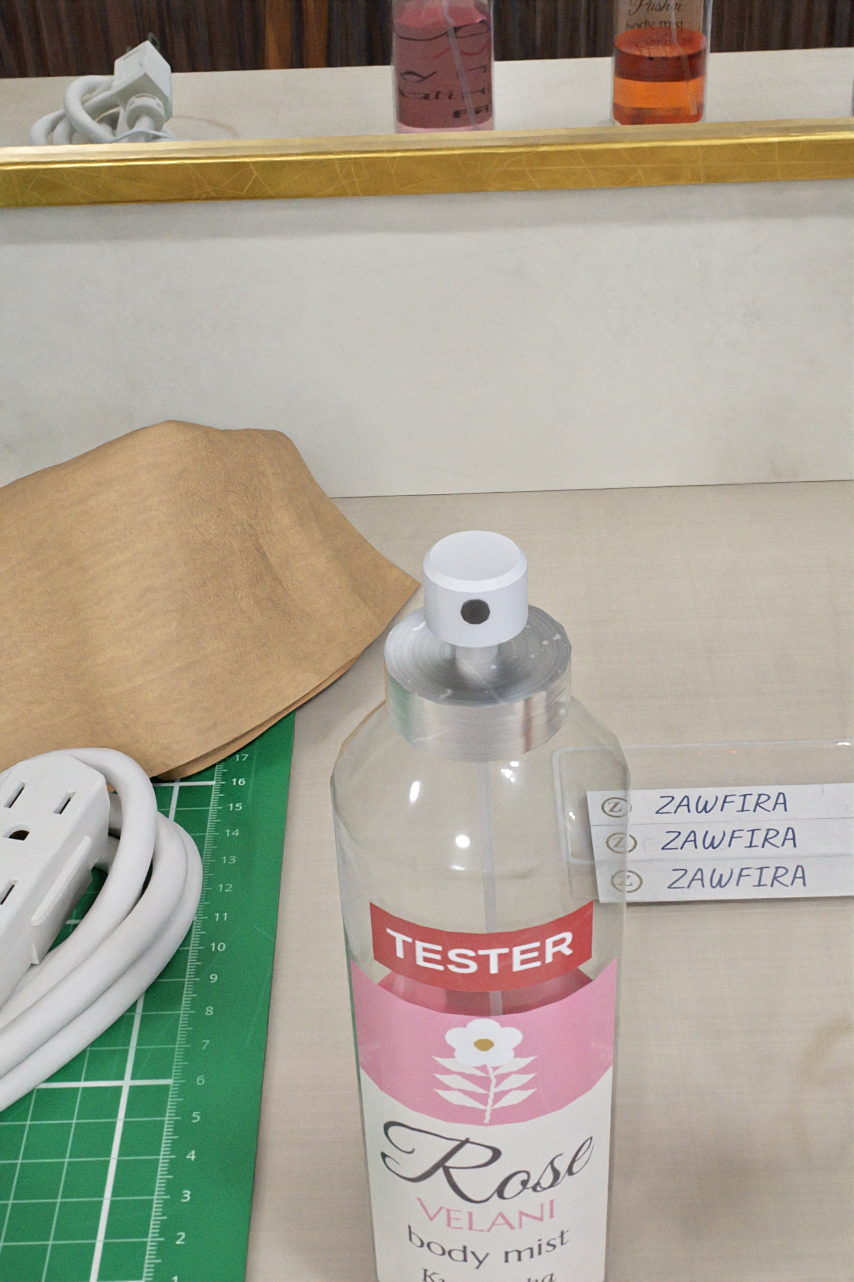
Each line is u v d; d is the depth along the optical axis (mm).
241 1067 390
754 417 572
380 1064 287
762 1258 350
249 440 490
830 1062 389
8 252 536
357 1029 289
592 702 496
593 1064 286
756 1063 390
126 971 403
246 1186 365
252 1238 358
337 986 413
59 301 546
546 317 550
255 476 485
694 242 536
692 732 483
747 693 497
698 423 573
